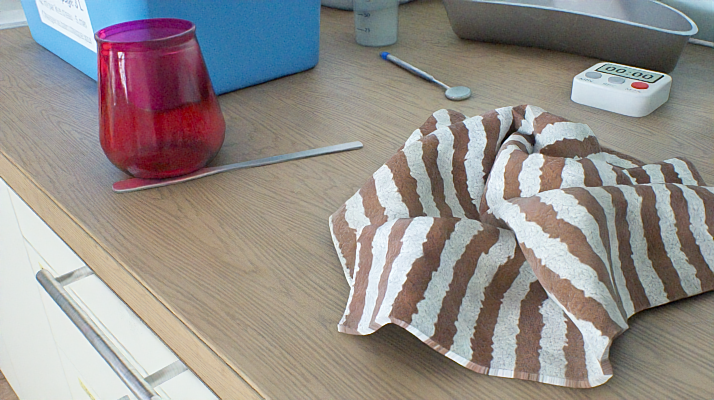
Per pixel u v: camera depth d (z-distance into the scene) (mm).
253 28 614
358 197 403
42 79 675
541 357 316
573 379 304
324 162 503
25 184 514
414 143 407
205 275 386
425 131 455
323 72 672
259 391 310
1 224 871
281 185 475
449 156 414
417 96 611
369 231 359
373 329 326
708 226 373
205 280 382
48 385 1043
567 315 341
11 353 1242
